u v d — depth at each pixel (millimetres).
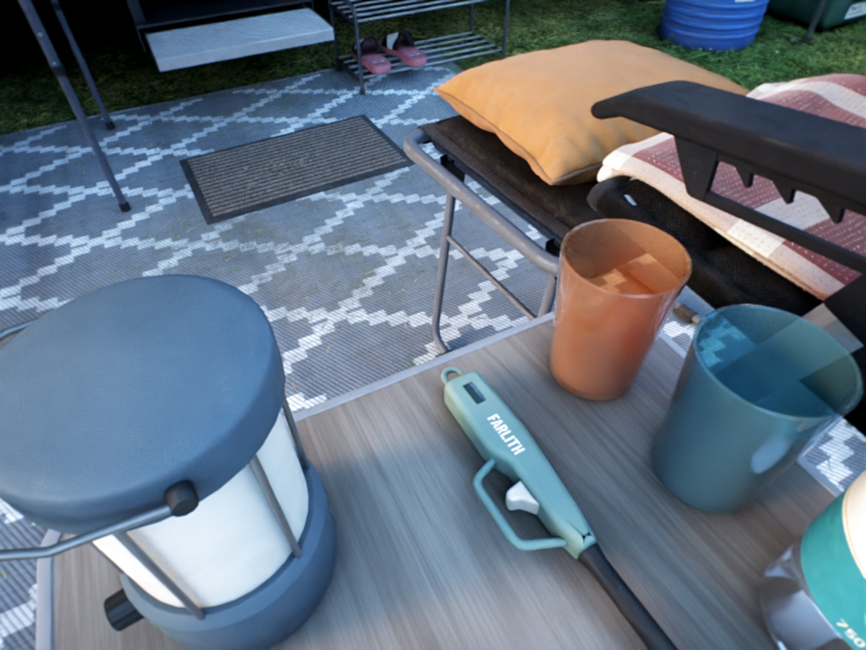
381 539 300
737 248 491
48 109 1889
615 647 260
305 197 1462
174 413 158
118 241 1340
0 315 1159
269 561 224
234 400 163
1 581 773
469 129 796
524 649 261
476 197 699
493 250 1283
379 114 1809
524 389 370
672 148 544
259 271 1247
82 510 146
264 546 216
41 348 178
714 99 331
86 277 1242
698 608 272
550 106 663
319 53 2206
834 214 284
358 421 355
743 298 449
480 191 1458
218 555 198
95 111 1876
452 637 265
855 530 204
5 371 171
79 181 1543
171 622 222
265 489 193
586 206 647
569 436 343
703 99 332
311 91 1949
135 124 1796
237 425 161
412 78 2013
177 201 1462
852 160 261
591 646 261
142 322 185
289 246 1312
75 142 1711
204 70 2082
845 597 210
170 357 173
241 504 191
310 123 1773
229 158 1610
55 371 170
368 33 2390
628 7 2524
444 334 1093
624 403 360
